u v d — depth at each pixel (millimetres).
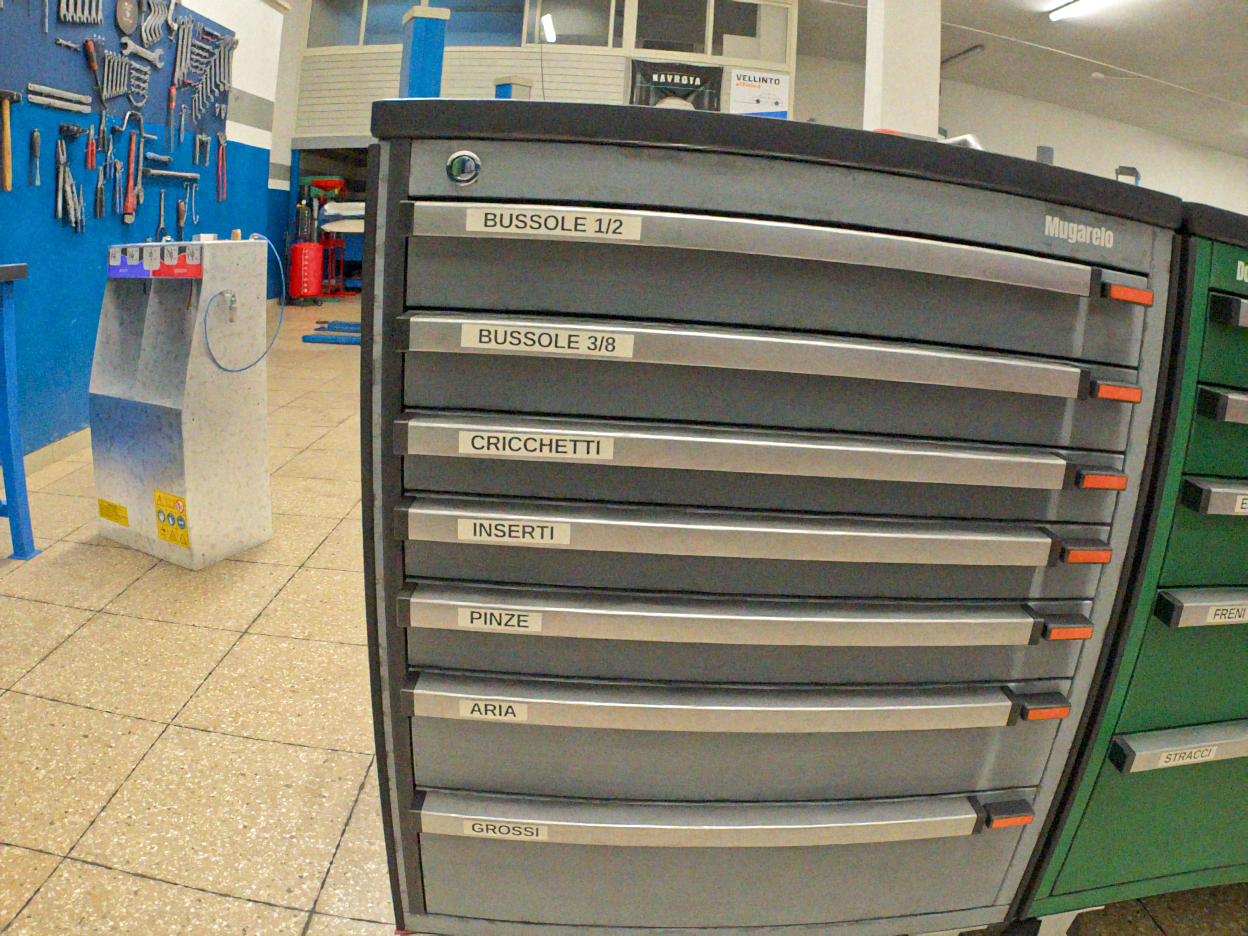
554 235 587
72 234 2762
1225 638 727
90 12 2565
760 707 686
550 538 642
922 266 597
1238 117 9885
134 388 2186
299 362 5367
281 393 4325
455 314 633
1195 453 674
